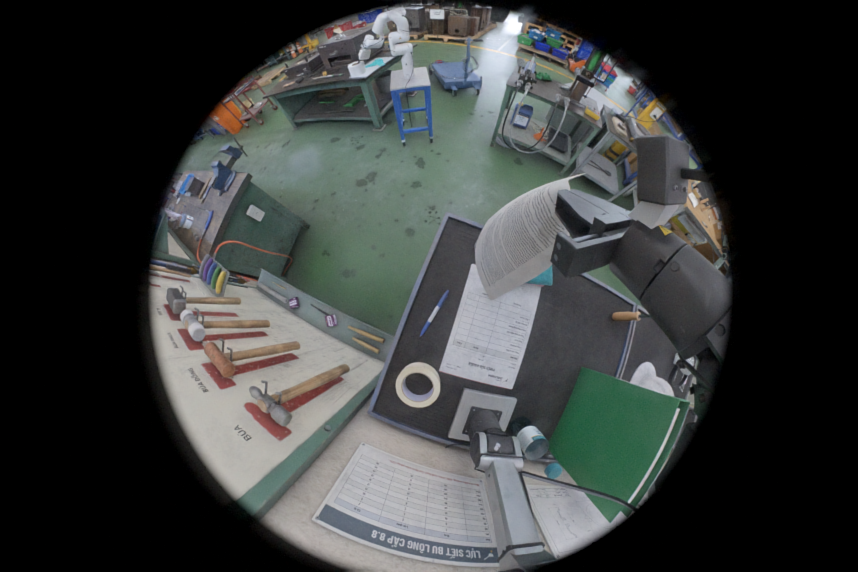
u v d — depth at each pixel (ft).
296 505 0.430
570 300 1.604
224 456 0.362
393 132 5.568
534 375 1.532
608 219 0.338
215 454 0.333
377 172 5.343
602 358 1.533
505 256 0.998
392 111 5.742
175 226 2.249
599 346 1.548
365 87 3.712
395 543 0.433
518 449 0.948
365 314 4.847
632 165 4.928
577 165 4.727
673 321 0.210
